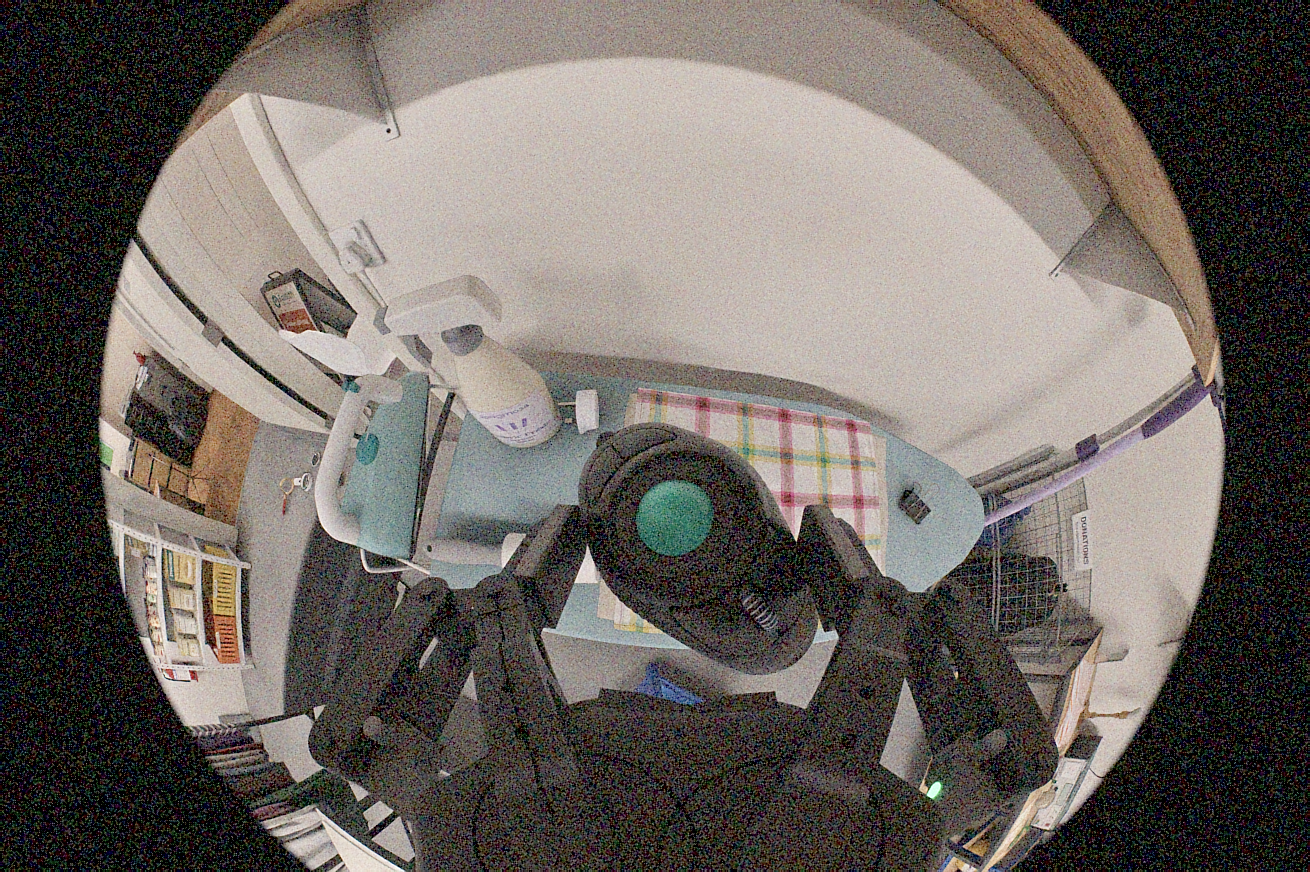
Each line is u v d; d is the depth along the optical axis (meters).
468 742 0.764
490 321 0.207
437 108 0.147
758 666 0.090
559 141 0.207
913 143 0.149
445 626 0.057
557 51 0.124
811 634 0.105
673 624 0.085
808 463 0.409
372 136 0.145
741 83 0.150
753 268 0.337
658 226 0.299
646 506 0.092
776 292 0.366
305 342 0.574
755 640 0.080
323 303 0.976
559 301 0.416
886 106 0.129
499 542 0.344
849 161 0.192
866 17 0.061
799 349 0.463
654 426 0.125
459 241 0.308
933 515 0.389
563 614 0.319
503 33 0.097
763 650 0.083
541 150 0.214
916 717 0.854
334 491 0.227
